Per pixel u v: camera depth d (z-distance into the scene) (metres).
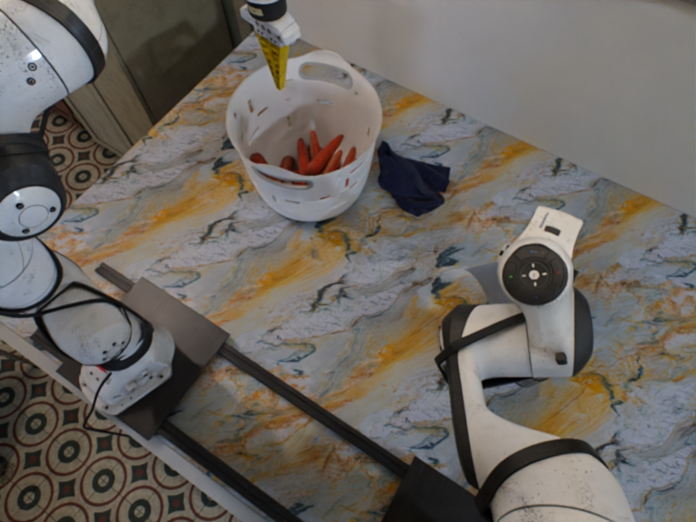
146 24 1.599
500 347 0.558
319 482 1.022
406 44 1.387
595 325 1.180
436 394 1.104
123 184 1.356
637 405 1.097
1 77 0.463
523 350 0.548
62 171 2.487
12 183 0.485
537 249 0.516
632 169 1.302
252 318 1.183
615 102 1.175
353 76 1.170
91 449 1.898
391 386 1.111
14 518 1.794
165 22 1.661
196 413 1.082
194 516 1.797
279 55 0.797
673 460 1.047
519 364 0.556
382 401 1.096
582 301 0.541
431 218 1.313
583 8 1.045
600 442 1.061
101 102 1.997
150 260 1.251
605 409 1.092
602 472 0.377
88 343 0.733
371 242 1.279
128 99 1.811
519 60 1.227
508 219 1.313
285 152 1.390
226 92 1.513
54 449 1.898
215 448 1.050
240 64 1.568
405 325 1.177
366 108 1.195
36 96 0.495
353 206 1.329
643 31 1.016
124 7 1.499
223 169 1.382
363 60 1.534
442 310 1.195
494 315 0.576
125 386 1.018
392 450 1.050
